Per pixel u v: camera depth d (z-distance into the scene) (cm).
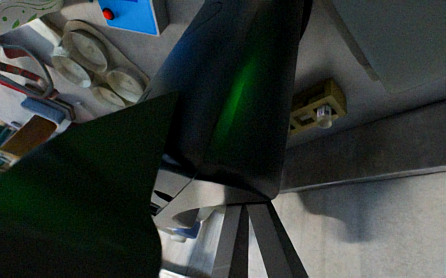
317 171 35.0
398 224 24.3
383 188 27.5
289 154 42.1
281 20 13.5
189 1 25.6
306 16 22.2
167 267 55.3
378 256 24.2
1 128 236.4
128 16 26.1
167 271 42.8
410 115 28.5
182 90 9.0
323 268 27.8
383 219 25.7
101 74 40.4
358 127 33.5
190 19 27.3
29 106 51.2
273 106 10.1
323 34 24.4
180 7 26.4
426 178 24.7
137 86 40.0
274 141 9.5
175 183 8.0
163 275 43.1
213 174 7.1
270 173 8.7
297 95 31.9
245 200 9.3
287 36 13.4
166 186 8.6
